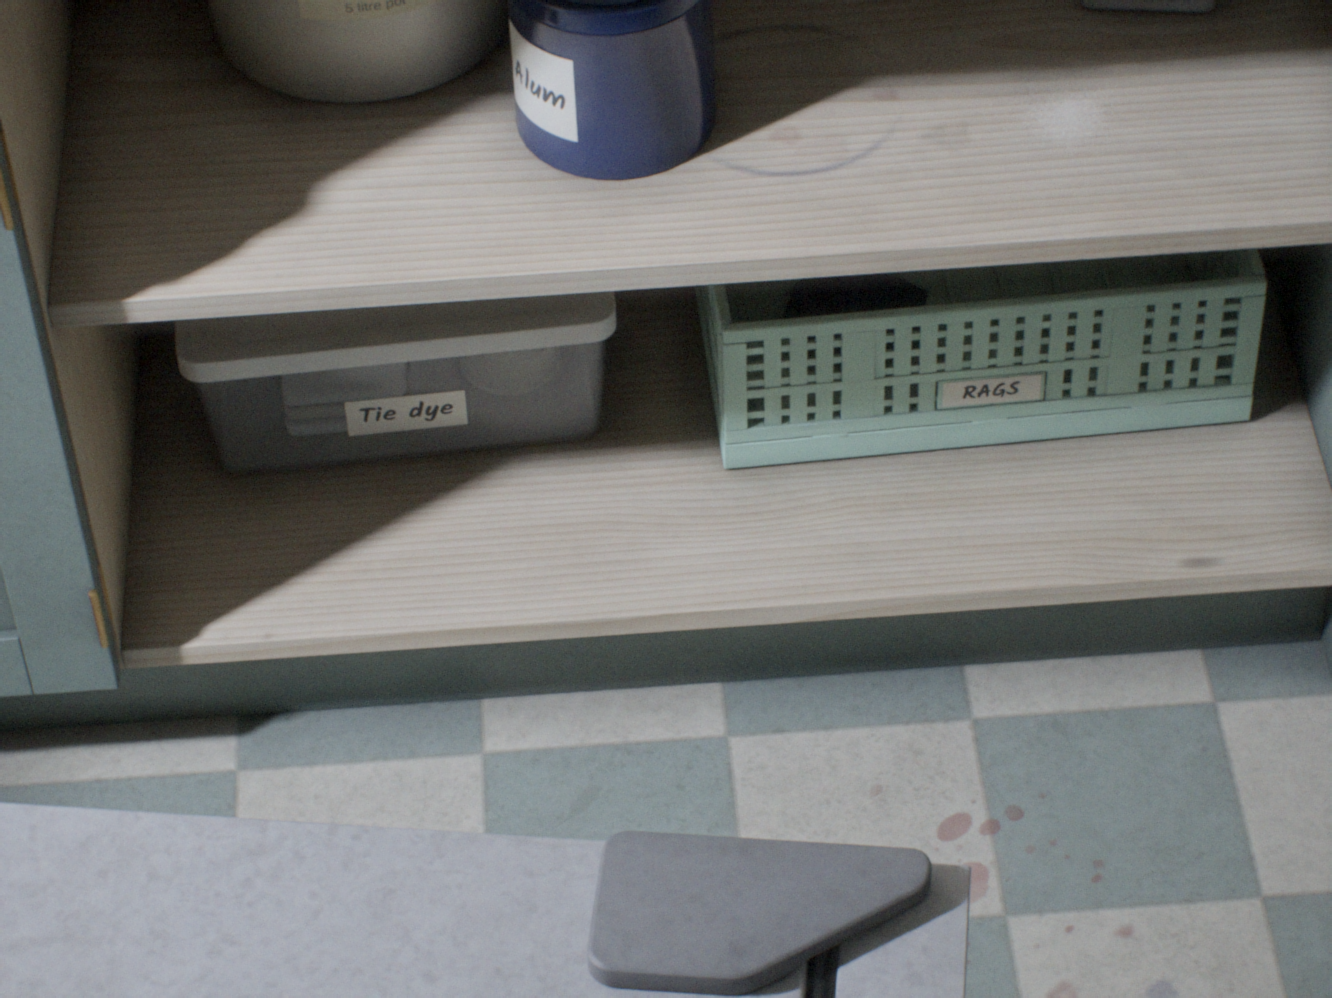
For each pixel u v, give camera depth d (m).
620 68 1.912
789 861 1.038
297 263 1.930
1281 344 2.280
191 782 2.189
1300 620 2.229
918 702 2.218
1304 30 2.054
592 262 1.923
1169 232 1.927
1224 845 2.126
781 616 2.132
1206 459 2.205
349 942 1.034
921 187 1.961
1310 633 2.240
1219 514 2.169
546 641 2.195
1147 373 2.188
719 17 2.082
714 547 2.162
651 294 2.336
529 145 1.992
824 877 1.034
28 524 1.996
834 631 2.206
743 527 2.174
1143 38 2.054
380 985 1.022
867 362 2.151
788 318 2.265
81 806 2.178
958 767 2.178
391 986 1.022
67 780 2.194
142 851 1.062
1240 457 2.205
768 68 2.044
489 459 2.226
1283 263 2.282
